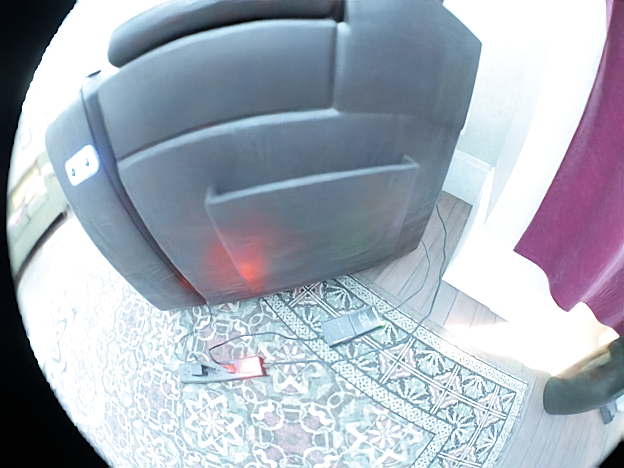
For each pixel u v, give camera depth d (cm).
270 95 20.7
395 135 31.7
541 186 30.0
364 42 20.1
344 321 44.2
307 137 26.3
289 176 28.9
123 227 18.5
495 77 57.7
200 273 32.8
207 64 14.5
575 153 20.3
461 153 86.1
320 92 23.0
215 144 21.1
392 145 32.8
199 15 10.0
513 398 26.8
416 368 38.5
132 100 11.1
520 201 35.0
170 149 18.0
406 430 26.2
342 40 19.2
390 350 42.3
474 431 22.7
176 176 20.5
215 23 12.3
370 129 29.3
